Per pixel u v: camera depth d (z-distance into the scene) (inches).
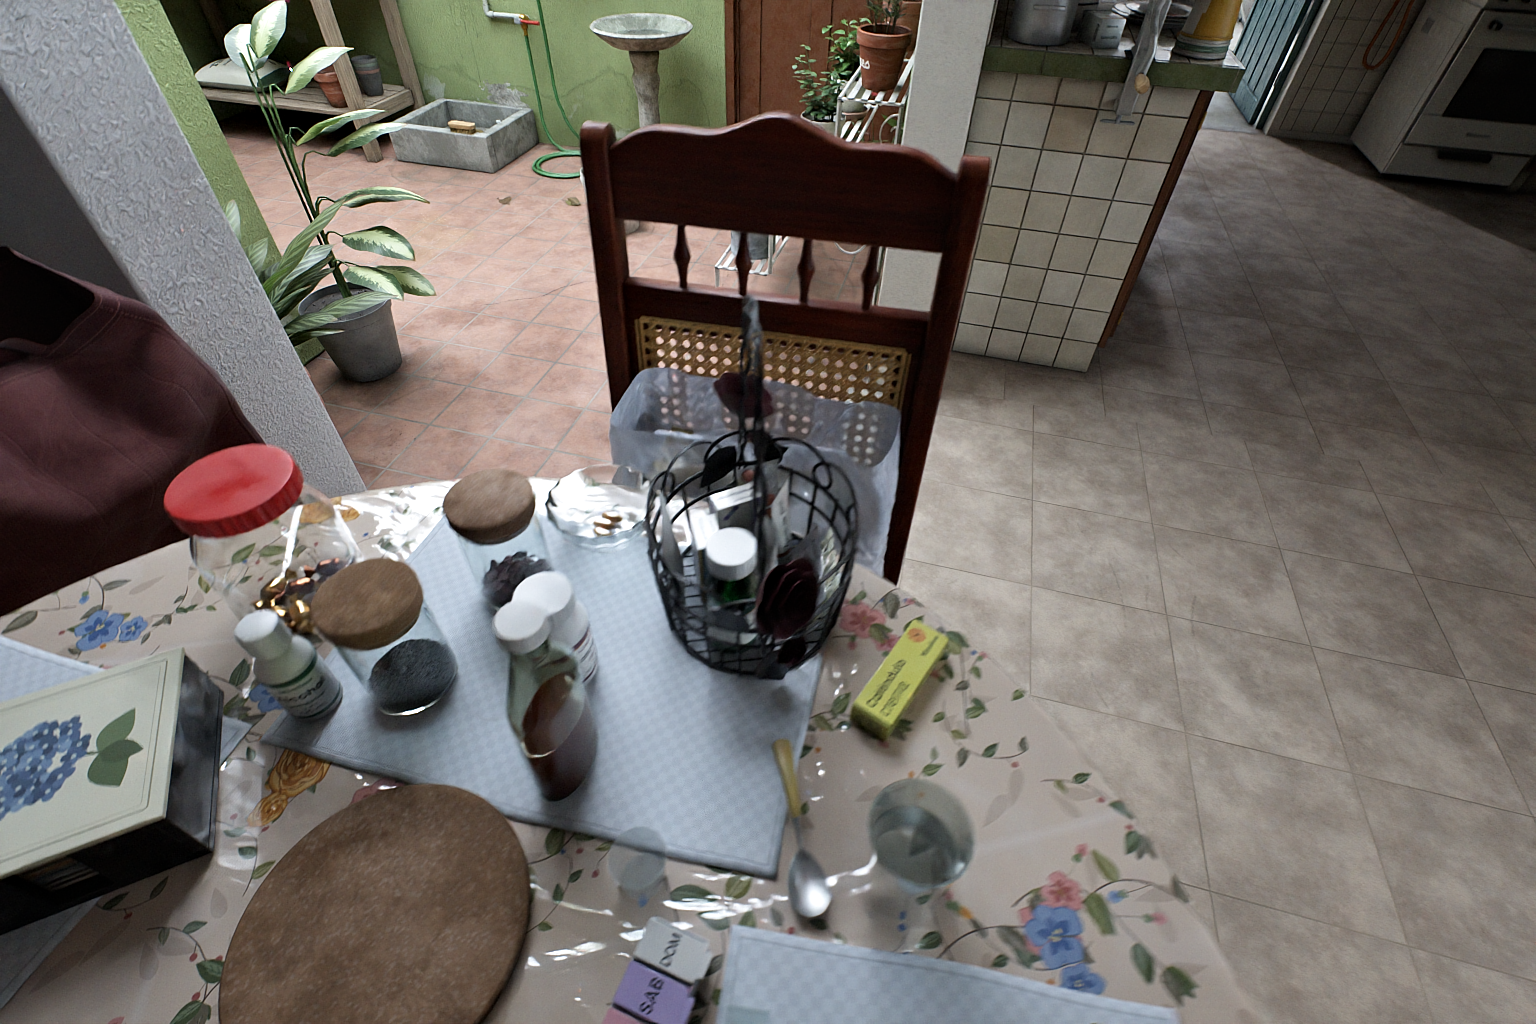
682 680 25.10
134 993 18.36
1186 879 48.83
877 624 27.05
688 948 18.43
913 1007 18.40
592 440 80.73
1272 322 102.46
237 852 20.83
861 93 93.57
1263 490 77.02
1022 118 74.81
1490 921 47.37
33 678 24.61
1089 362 91.16
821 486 27.38
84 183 39.77
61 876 19.38
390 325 86.11
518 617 17.84
